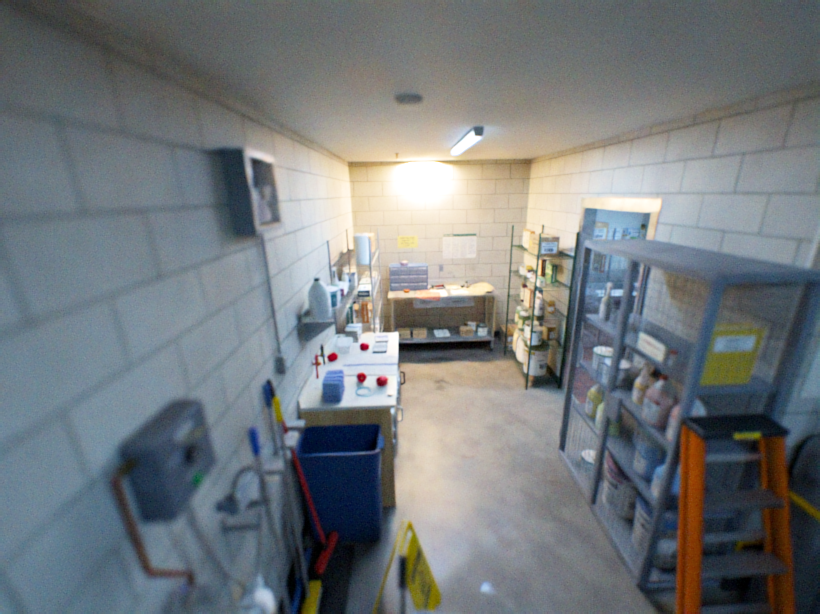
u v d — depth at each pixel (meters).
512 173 5.023
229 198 1.529
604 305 2.594
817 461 1.618
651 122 2.431
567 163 3.898
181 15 0.883
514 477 2.938
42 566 0.722
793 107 1.636
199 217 1.312
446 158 4.717
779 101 1.695
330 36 1.016
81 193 0.835
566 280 4.007
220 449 1.409
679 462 1.801
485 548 2.358
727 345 1.680
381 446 2.265
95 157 0.876
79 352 0.818
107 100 0.917
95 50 0.885
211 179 1.402
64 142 0.796
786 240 1.683
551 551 2.330
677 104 1.922
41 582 0.720
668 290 2.451
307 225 2.767
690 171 2.233
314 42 1.054
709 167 2.094
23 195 0.707
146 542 1.005
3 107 0.676
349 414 2.423
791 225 1.659
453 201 5.109
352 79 1.400
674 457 1.792
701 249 2.128
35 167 0.732
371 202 5.068
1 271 0.665
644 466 2.175
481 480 2.914
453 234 5.252
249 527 1.402
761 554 1.691
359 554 2.334
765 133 1.765
